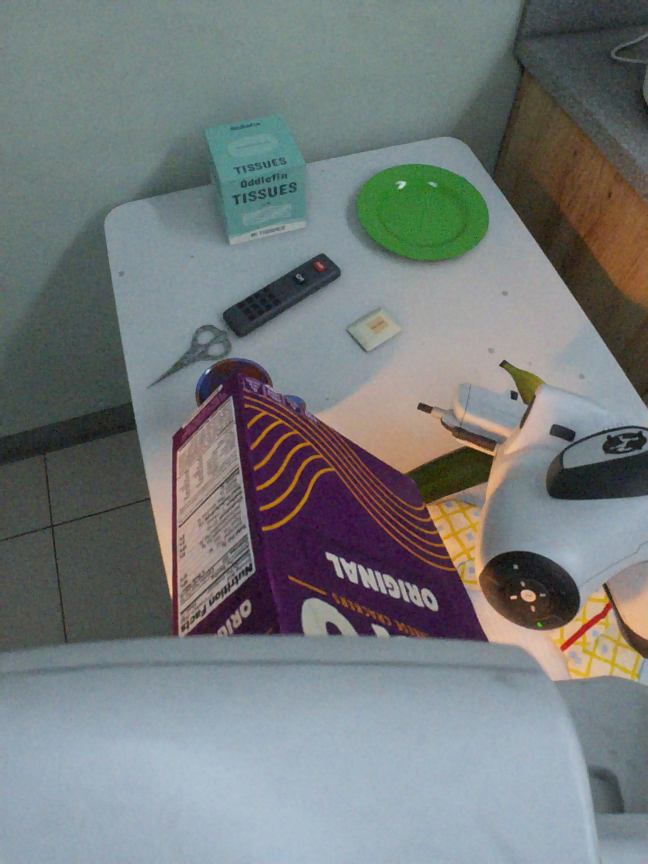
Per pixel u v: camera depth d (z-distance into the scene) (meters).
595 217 0.959
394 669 0.058
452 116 1.094
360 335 0.811
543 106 1.013
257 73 0.890
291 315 0.835
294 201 0.880
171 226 0.921
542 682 0.058
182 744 0.050
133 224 0.920
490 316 0.850
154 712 0.052
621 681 0.163
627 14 1.018
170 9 0.768
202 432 0.346
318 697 0.054
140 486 1.416
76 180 0.917
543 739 0.052
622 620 0.445
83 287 1.095
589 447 0.454
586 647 0.591
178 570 0.275
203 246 0.900
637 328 0.925
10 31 0.711
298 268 0.861
